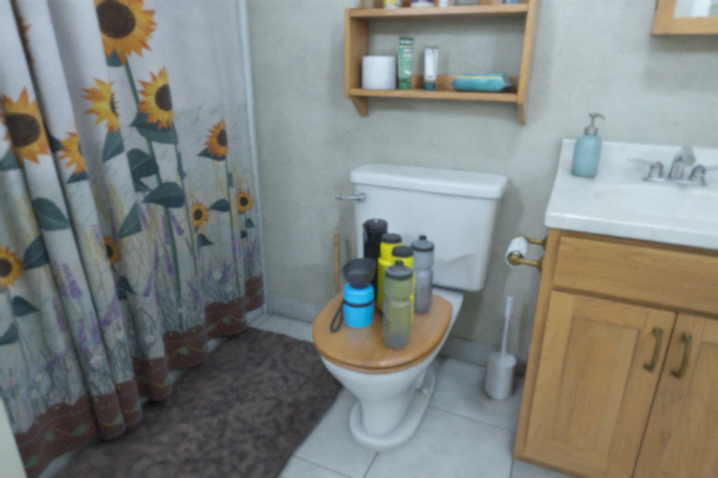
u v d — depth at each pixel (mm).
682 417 1112
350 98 1617
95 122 1276
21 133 1102
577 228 1057
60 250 1208
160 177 1521
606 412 1180
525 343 1800
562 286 1121
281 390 1718
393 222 1637
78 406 1368
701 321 1022
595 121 1468
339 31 1708
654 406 1123
